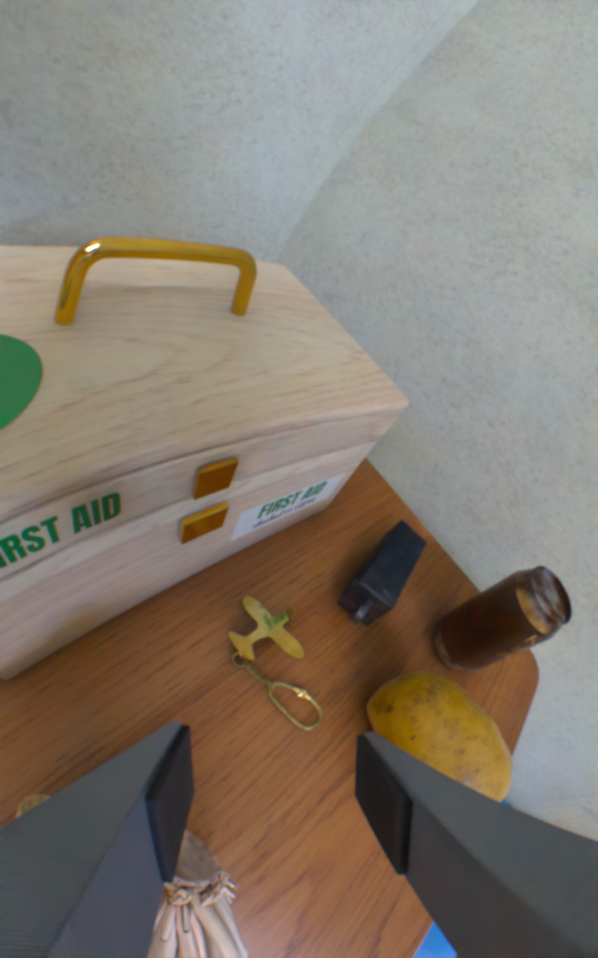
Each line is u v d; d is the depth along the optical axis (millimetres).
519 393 290
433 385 321
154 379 94
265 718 163
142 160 121
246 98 129
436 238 259
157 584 149
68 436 64
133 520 99
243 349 134
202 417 102
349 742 186
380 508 321
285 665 189
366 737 76
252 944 78
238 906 89
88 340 78
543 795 507
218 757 134
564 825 528
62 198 98
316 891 116
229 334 132
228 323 136
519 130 181
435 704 164
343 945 100
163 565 141
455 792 51
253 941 80
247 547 213
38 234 102
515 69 146
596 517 301
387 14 105
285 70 122
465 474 343
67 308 68
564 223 211
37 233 101
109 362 82
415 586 296
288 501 201
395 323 311
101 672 115
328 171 258
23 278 59
